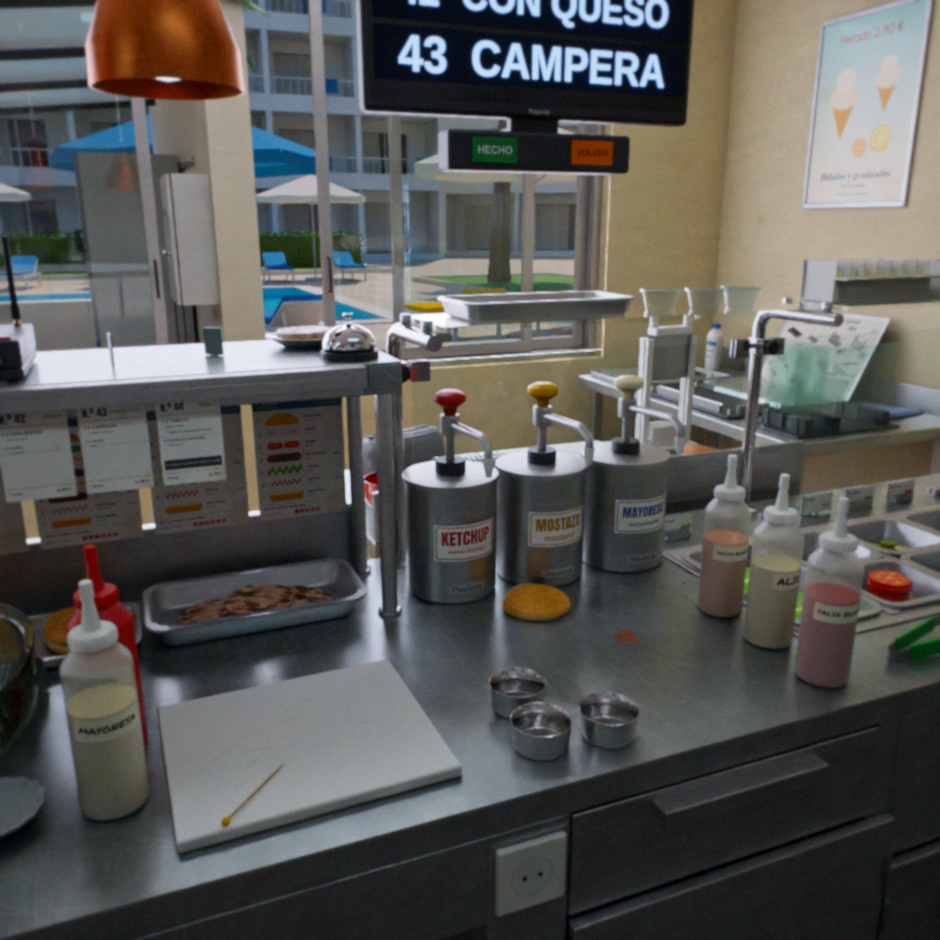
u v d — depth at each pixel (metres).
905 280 1.608
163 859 0.809
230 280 3.071
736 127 3.412
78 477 1.280
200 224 3.049
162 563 1.368
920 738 1.136
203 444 1.113
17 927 0.731
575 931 0.962
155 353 1.268
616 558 1.461
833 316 1.494
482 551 1.342
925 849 1.199
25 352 1.073
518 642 1.226
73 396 1.020
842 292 1.558
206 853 0.817
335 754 0.944
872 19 2.759
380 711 1.027
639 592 1.392
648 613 1.317
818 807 1.092
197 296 3.109
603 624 1.281
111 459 1.074
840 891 1.133
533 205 3.295
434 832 0.866
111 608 0.921
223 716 1.017
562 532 1.385
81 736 0.831
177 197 2.998
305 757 0.939
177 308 4.104
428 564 1.337
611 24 1.243
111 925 0.756
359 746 0.958
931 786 1.175
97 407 1.053
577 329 3.556
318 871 0.825
